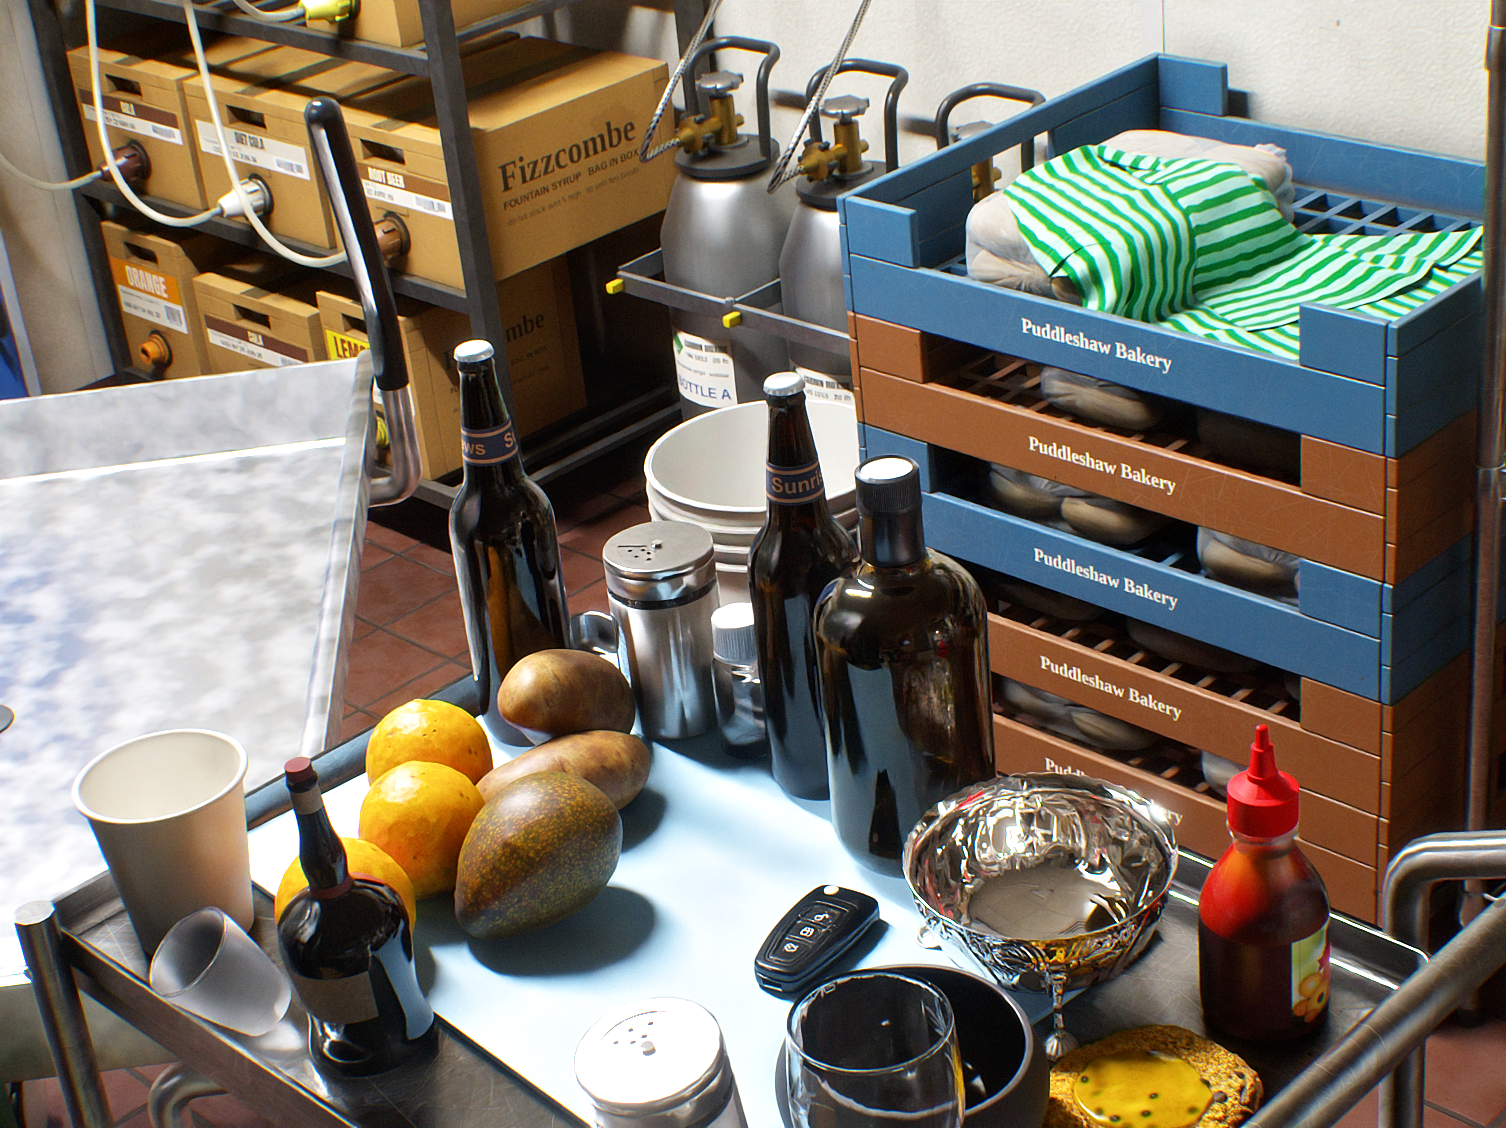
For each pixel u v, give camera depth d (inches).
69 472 94.79
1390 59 109.25
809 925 50.27
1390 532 90.63
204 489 92.41
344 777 58.32
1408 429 89.18
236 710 78.03
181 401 93.88
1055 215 101.51
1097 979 47.13
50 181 157.00
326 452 94.18
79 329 161.32
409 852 51.83
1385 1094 49.90
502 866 50.60
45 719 78.75
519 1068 48.24
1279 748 98.68
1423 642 94.26
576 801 51.11
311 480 92.16
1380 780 95.74
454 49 125.94
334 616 75.13
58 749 77.05
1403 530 90.77
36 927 51.76
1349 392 89.38
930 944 50.27
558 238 135.98
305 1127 48.12
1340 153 110.91
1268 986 46.21
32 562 88.56
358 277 87.60
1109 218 100.65
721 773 56.63
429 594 143.02
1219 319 100.66
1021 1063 43.18
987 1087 45.74
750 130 139.67
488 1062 48.80
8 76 153.18
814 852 53.55
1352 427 89.90
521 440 147.19
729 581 118.15
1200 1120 44.38
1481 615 92.79
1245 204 102.28
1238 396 93.02
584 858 50.86
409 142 131.30
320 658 72.97
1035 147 125.52
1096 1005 48.43
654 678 57.32
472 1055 49.04
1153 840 48.87
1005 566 105.52
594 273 154.67
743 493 127.36
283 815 56.95
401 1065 48.99
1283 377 91.19
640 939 51.47
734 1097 41.79
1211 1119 44.42
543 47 143.12
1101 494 99.94
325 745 68.91
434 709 54.95
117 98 150.48
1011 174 127.36
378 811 52.11
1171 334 94.16
